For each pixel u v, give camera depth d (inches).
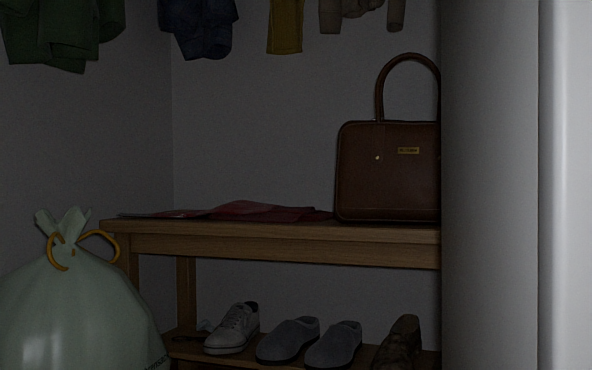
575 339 10.09
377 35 54.80
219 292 62.40
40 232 46.20
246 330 52.01
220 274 62.27
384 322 55.59
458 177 19.76
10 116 43.44
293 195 58.69
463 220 18.92
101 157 52.97
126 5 56.32
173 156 63.97
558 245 10.11
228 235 45.21
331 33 54.00
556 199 10.12
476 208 16.89
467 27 17.99
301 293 58.76
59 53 43.40
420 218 41.53
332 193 57.10
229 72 60.93
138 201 58.16
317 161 57.57
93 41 43.99
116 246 40.65
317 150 57.53
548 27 10.36
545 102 10.55
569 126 9.97
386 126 42.26
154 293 60.75
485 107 15.63
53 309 33.30
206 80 62.02
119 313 35.14
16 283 34.53
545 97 10.55
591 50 9.88
